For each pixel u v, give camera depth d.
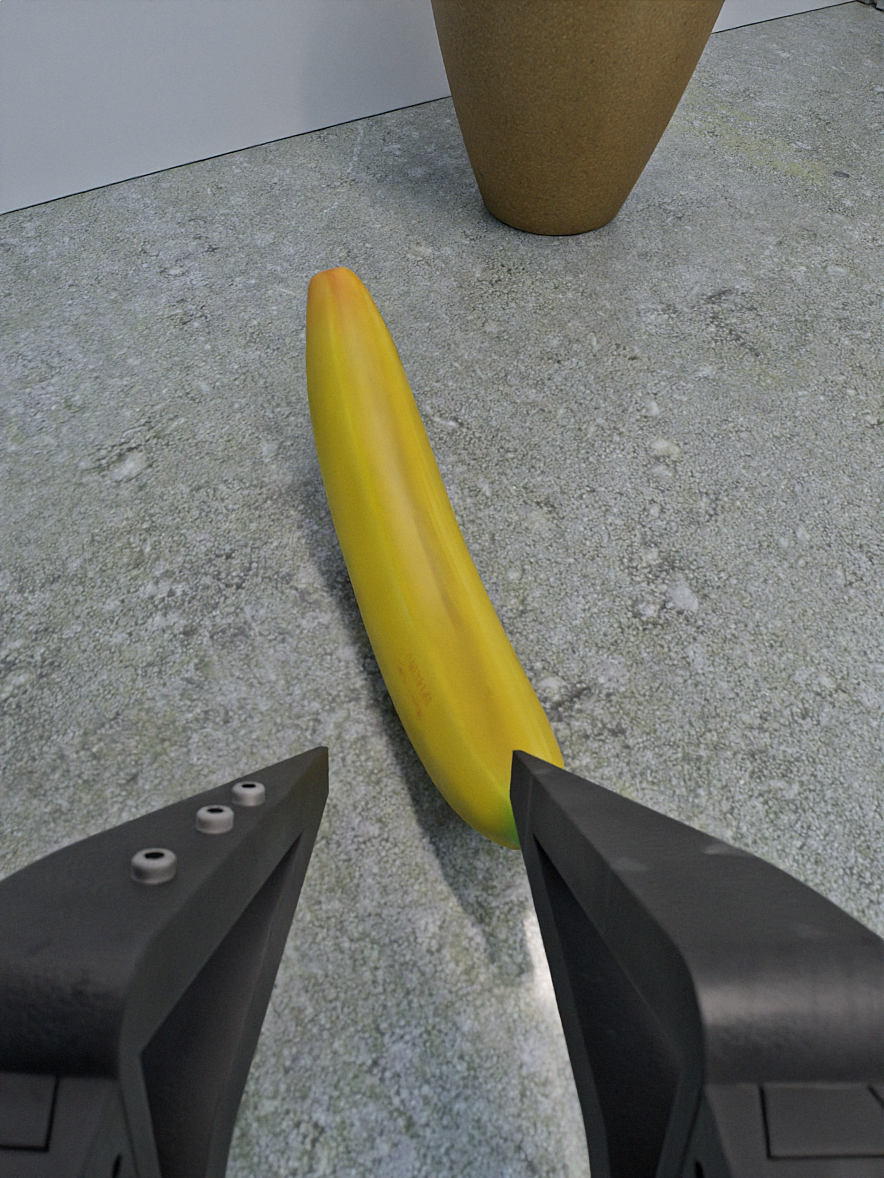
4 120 0.388
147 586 0.272
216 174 0.443
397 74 0.476
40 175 0.414
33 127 0.397
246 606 0.267
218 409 0.325
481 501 0.295
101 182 0.433
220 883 0.086
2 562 0.278
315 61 0.446
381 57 0.464
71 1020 0.064
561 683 0.250
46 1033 0.063
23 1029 0.063
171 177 0.441
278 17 0.420
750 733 0.239
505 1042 0.191
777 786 0.229
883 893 0.211
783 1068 0.065
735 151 0.462
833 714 0.243
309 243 0.400
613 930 0.087
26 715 0.242
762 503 0.295
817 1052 0.065
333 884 0.213
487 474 0.304
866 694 0.247
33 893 0.076
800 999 0.066
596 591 0.271
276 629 0.261
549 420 0.322
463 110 0.365
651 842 0.095
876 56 0.552
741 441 0.315
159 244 0.400
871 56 0.552
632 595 0.270
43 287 0.378
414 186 0.435
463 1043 0.190
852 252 0.398
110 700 0.246
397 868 0.215
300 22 0.427
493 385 0.334
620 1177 0.089
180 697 0.246
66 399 0.329
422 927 0.206
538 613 0.265
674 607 0.267
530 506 0.294
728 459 0.309
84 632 0.260
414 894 0.211
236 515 0.291
